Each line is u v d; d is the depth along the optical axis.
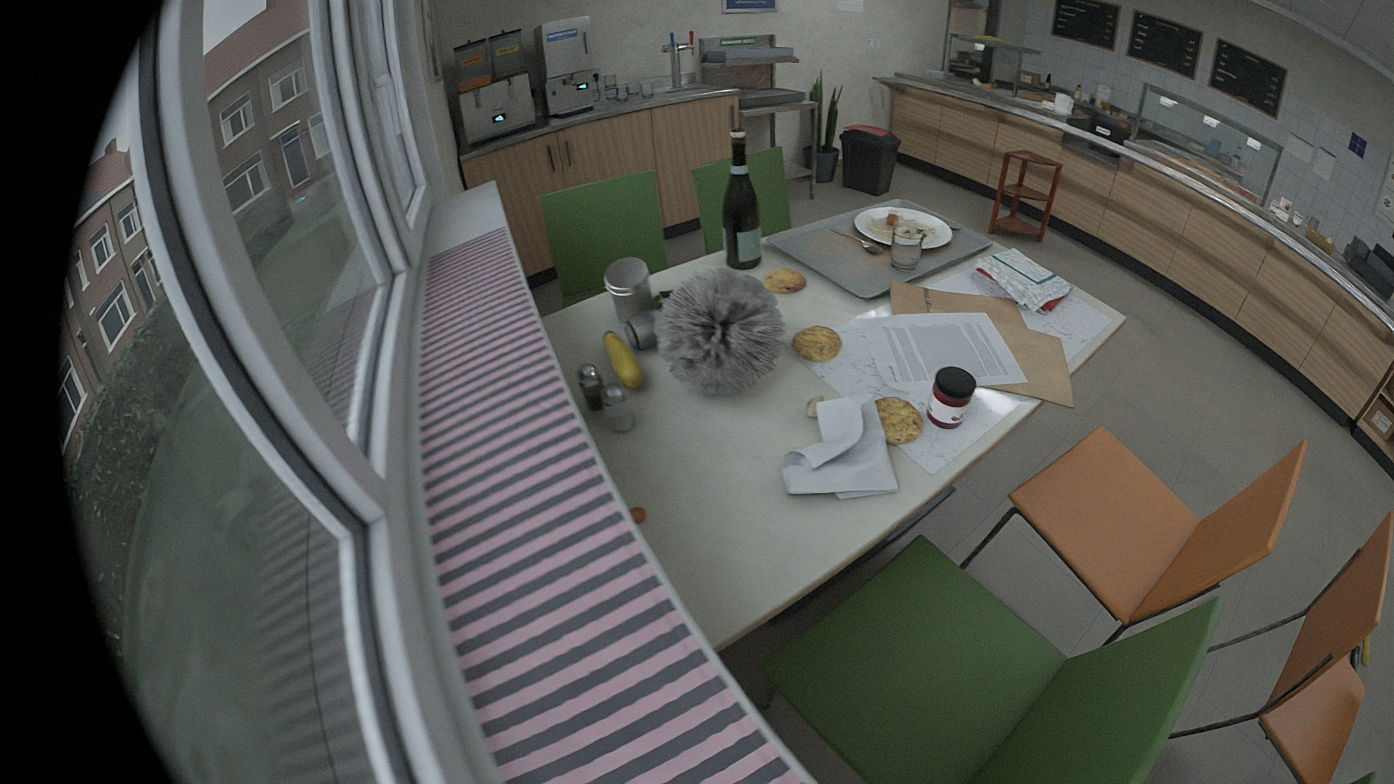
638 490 0.621
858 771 0.560
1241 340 2.301
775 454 0.680
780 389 0.781
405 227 0.677
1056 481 0.983
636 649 0.321
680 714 0.285
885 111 3.963
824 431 0.691
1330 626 0.443
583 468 0.451
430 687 0.240
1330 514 1.276
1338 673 0.458
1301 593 1.037
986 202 3.567
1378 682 0.563
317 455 0.246
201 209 0.091
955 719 0.618
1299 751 0.370
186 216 0.080
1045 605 1.195
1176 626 0.439
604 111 2.048
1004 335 0.903
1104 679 0.496
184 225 0.081
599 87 2.405
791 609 1.189
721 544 0.569
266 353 0.182
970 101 2.961
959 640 0.725
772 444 0.694
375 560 0.286
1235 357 2.181
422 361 0.566
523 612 0.329
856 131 3.214
